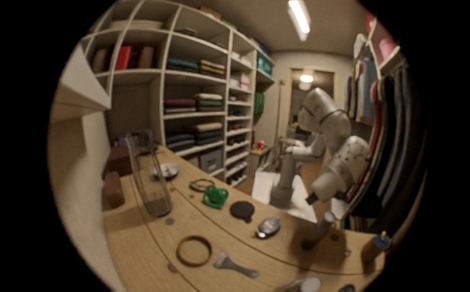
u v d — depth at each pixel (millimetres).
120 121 663
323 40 918
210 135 1086
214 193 299
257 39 1420
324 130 249
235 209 277
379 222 138
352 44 608
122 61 340
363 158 136
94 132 241
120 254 76
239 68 1411
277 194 554
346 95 1074
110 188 190
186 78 811
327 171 185
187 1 436
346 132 194
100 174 243
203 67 818
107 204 177
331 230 183
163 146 705
